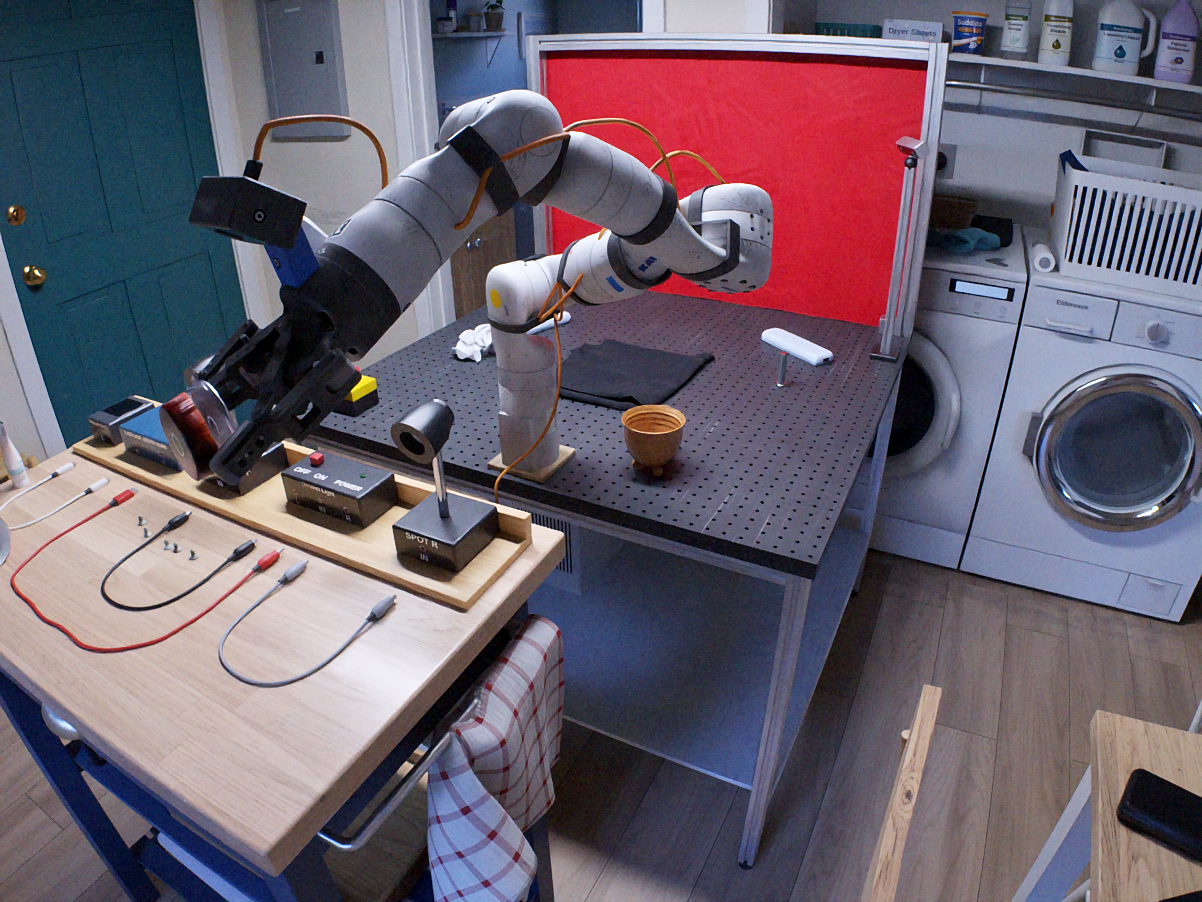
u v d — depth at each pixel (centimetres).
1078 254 172.2
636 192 65.9
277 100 246.7
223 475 45.1
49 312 216.1
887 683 185.6
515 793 87.4
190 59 238.6
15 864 136.3
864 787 158.6
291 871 65.6
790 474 123.6
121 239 233.5
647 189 66.7
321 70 232.9
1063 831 87.3
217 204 43.3
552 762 103.5
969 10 215.0
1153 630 194.2
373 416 145.1
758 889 138.8
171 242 251.3
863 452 129.4
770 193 182.4
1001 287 181.2
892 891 53.3
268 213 43.5
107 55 211.7
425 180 52.9
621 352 168.2
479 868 78.9
